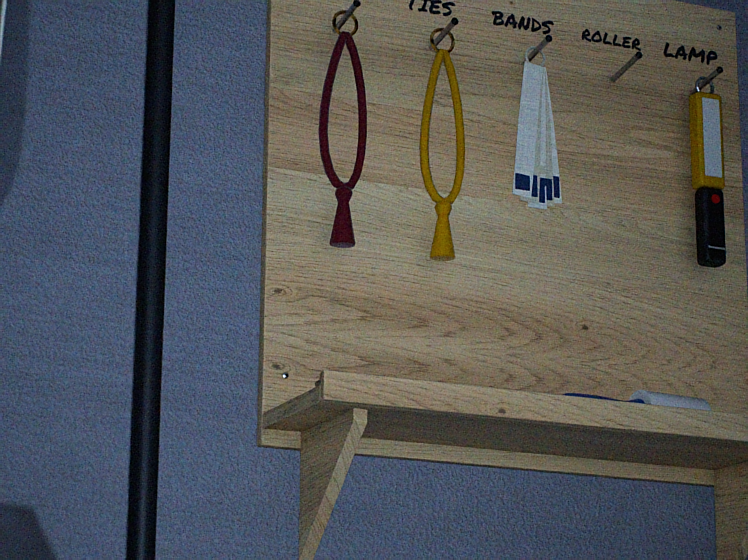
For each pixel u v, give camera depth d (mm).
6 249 2420
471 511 2589
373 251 2600
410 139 2663
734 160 2873
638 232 2776
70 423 2400
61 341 2420
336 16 2621
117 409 2428
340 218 2544
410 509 2555
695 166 2801
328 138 2613
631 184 2790
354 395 2323
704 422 2510
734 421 2529
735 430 2526
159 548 2407
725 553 2681
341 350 2547
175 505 2429
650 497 2704
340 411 2372
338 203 2556
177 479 2438
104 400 2424
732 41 2924
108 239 2477
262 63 2624
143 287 2137
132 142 2521
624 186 2785
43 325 2416
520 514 2617
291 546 2477
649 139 2822
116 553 2384
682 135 2847
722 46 2915
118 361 2444
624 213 2774
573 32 2813
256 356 2519
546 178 2698
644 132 2821
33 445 2375
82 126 2499
